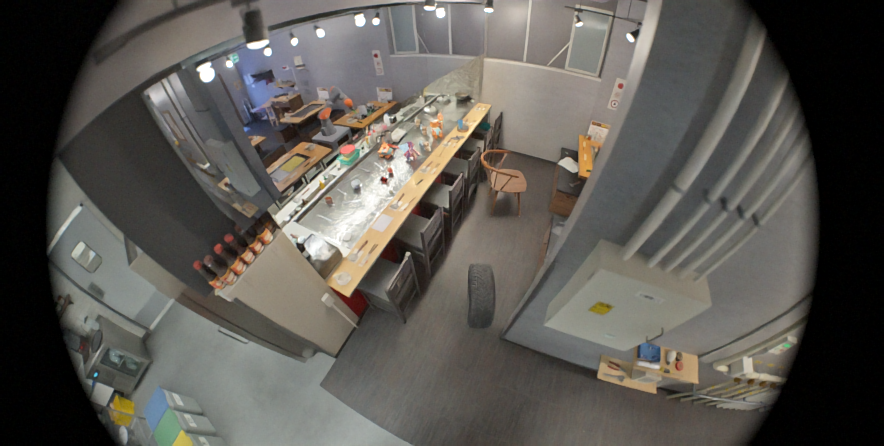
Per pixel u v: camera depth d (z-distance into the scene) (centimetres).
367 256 180.6
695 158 40.9
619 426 140.7
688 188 50.7
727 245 51.4
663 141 47.6
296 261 135.1
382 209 216.5
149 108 48.2
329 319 182.1
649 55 36.5
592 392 166.9
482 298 184.7
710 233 53.6
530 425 157.7
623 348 103.8
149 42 35.6
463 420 166.9
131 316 178.9
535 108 335.7
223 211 89.2
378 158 274.7
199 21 47.3
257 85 77.6
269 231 116.5
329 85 111.7
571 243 90.6
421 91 420.8
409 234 235.6
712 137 34.8
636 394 155.5
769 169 30.2
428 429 163.4
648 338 87.3
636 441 126.9
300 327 151.3
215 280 90.8
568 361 186.5
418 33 160.5
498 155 412.9
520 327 173.0
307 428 160.8
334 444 153.1
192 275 84.1
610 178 63.9
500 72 319.6
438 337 218.8
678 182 47.6
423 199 268.2
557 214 312.9
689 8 23.8
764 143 28.3
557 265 103.9
